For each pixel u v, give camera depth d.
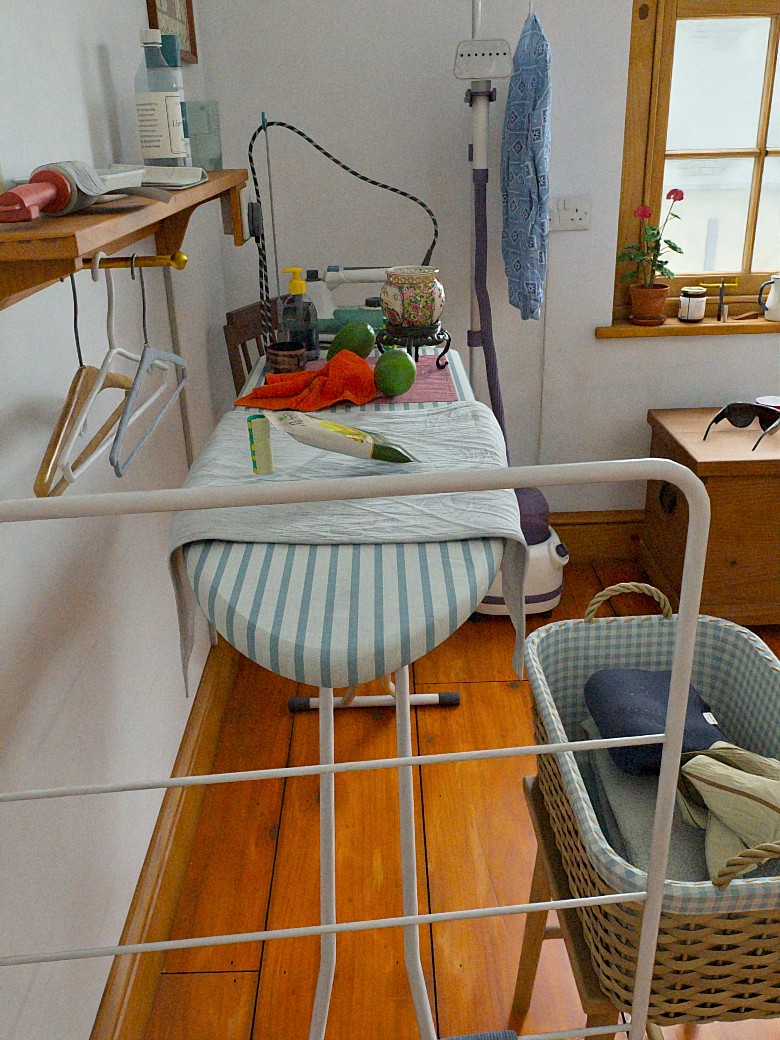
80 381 1.046
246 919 1.572
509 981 1.443
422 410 1.335
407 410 1.338
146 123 1.379
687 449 2.220
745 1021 1.364
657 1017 0.879
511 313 2.488
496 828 1.756
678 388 2.582
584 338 2.519
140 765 1.479
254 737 2.041
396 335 1.508
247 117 2.278
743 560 2.266
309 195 2.356
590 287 2.463
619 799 1.008
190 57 1.985
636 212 2.386
